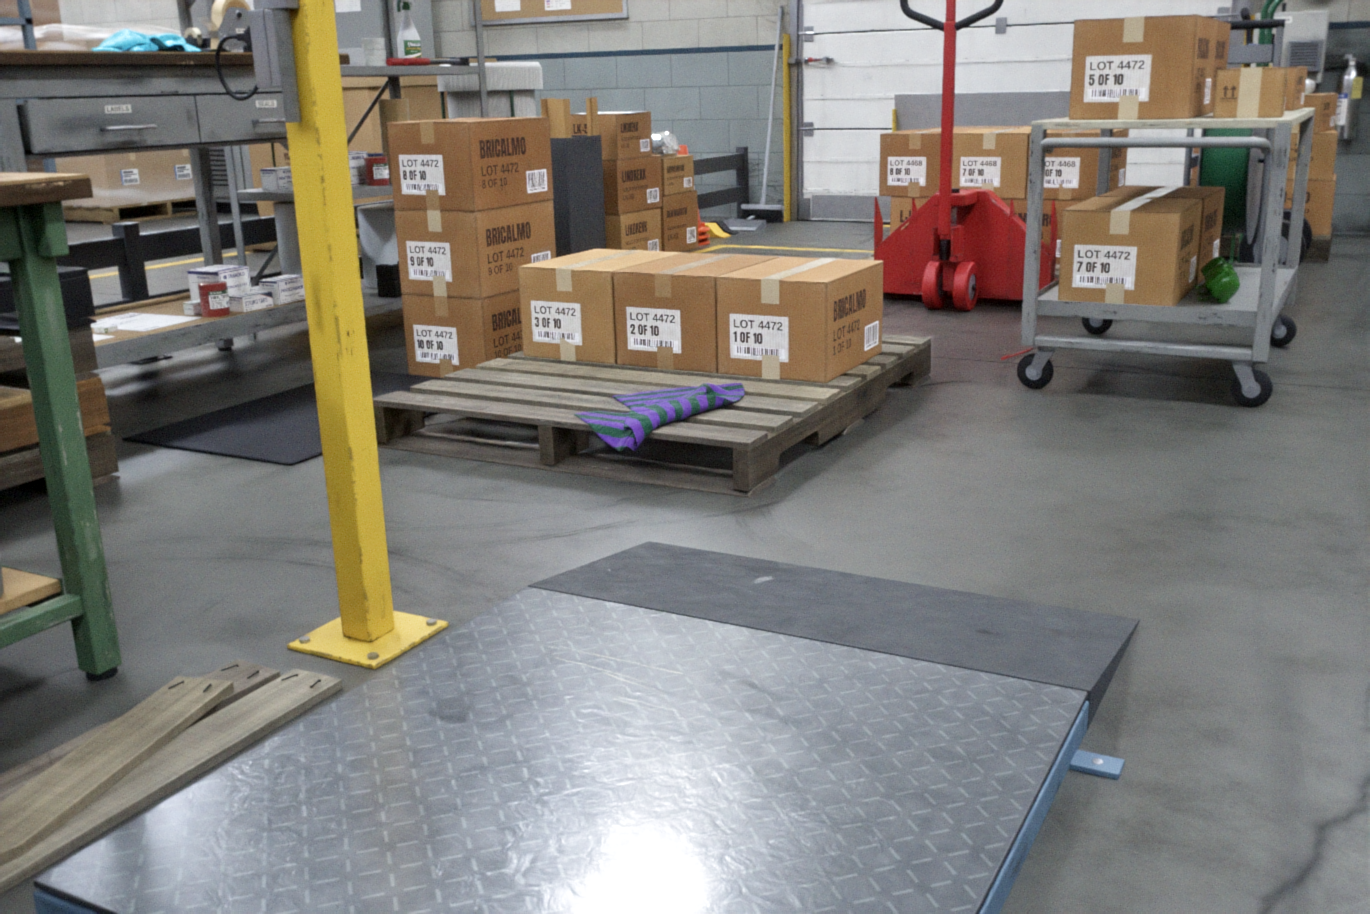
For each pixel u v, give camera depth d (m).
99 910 1.299
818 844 1.370
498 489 2.805
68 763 1.631
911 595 2.138
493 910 1.274
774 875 1.319
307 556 2.430
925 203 4.861
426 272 3.823
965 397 3.501
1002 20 7.115
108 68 3.236
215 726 1.751
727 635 1.893
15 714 1.835
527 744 1.594
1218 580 2.204
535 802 1.464
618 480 2.847
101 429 2.885
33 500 2.812
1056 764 1.545
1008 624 1.990
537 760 1.556
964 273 4.685
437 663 1.825
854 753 1.553
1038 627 1.981
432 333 3.870
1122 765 1.610
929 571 2.277
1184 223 3.372
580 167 5.767
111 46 3.361
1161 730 1.708
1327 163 5.634
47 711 1.842
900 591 2.160
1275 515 2.517
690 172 6.666
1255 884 1.381
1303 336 4.179
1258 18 6.461
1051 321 4.541
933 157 5.155
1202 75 3.355
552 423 2.893
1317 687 1.815
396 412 3.165
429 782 1.512
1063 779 1.596
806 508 2.629
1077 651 1.866
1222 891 1.371
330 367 1.907
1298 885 1.378
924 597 2.128
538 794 1.481
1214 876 1.397
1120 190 3.941
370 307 4.465
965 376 3.745
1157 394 3.480
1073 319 4.567
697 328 3.297
